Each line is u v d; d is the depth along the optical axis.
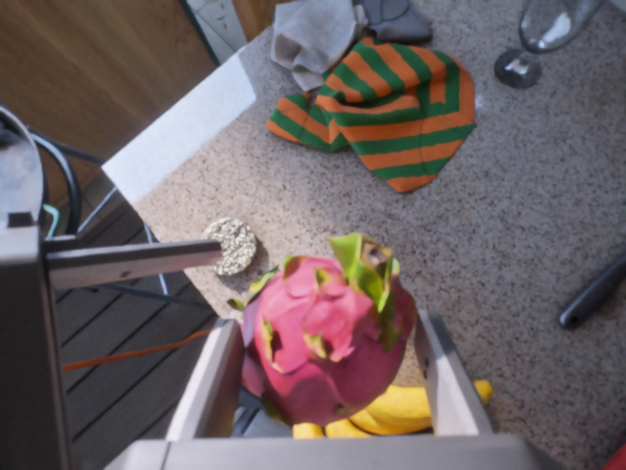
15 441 0.097
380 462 0.081
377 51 0.509
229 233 0.502
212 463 0.083
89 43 1.072
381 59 0.512
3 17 0.887
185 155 0.548
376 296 0.122
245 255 0.499
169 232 0.528
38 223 0.645
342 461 0.081
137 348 1.411
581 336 0.449
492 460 0.080
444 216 0.493
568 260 0.467
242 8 1.093
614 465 0.397
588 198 0.479
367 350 0.125
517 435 0.084
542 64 0.520
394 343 0.127
